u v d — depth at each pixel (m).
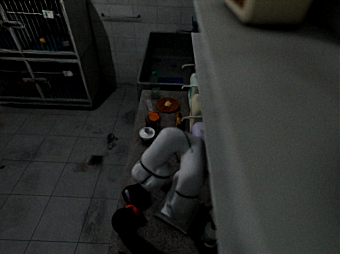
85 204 1.962
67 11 2.081
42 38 2.452
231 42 0.350
